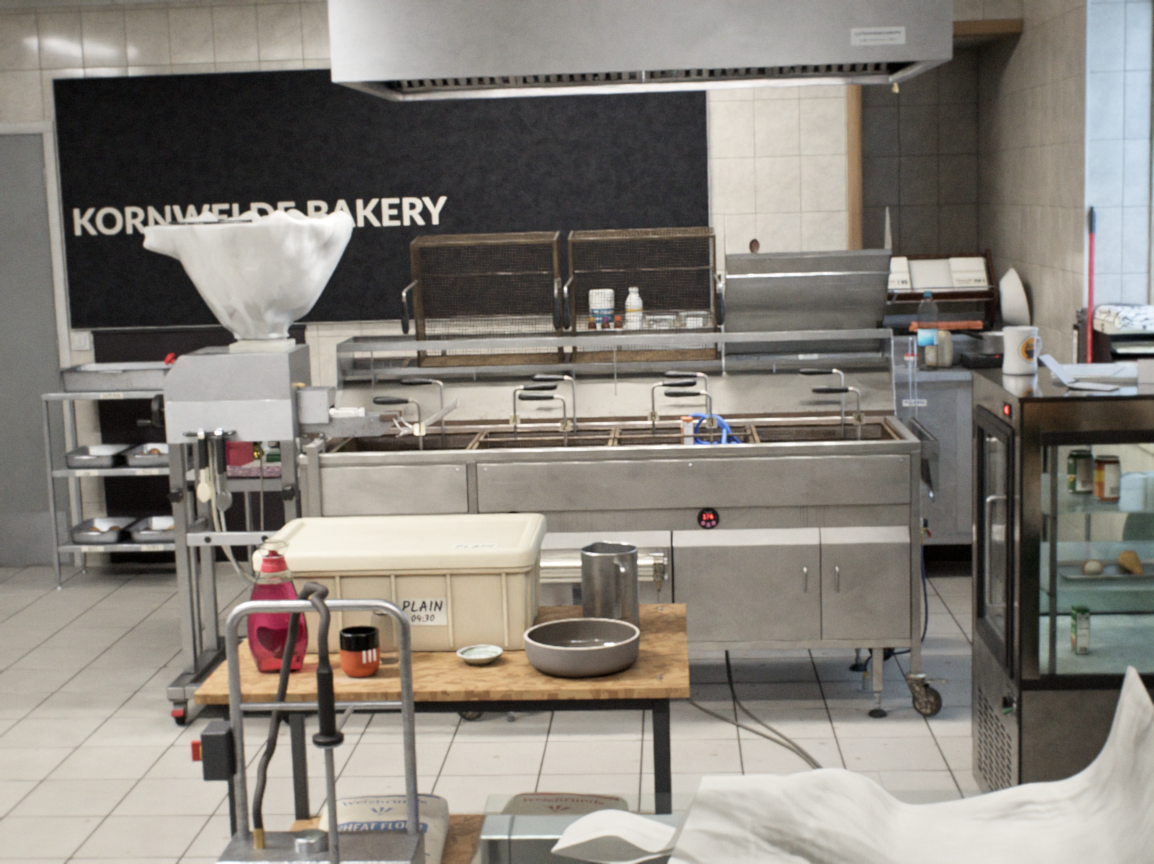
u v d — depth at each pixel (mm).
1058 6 6730
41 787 4955
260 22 7601
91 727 5512
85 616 7017
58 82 7670
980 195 8511
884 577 5278
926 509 7163
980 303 8587
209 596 5895
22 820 4691
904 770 4866
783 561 5290
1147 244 6378
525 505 5312
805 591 5266
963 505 7172
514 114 7572
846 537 5275
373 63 5098
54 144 7725
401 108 7597
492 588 3587
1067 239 6671
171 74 7634
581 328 7714
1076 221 6518
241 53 7626
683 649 3580
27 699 5853
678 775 4882
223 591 7390
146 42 7643
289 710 3413
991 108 8170
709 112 7542
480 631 3605
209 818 4666
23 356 7886
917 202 8605
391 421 5580
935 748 5043
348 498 5342
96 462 7458
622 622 3545
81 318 7820
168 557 7969
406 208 7660
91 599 7321
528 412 5898
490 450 5310
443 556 3561
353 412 5665
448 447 5878
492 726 5389
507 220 7641
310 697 3357
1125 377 4133
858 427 5266
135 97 7660
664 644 3624
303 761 4010
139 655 6380
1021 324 7384
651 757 5045
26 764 5166
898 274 7484
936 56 5000
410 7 5068
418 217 7663
